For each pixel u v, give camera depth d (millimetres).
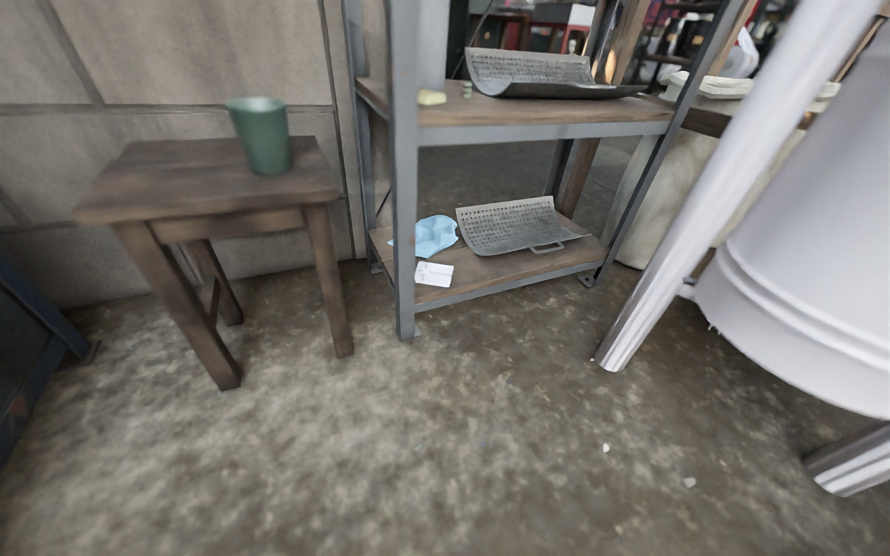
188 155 553
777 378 861
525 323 938
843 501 634
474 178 1772
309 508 550
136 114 667
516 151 2221
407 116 509
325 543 516
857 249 381
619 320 760
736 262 516
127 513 523
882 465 572
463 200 1543
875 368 403
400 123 511
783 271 450
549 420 712
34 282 768
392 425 673
